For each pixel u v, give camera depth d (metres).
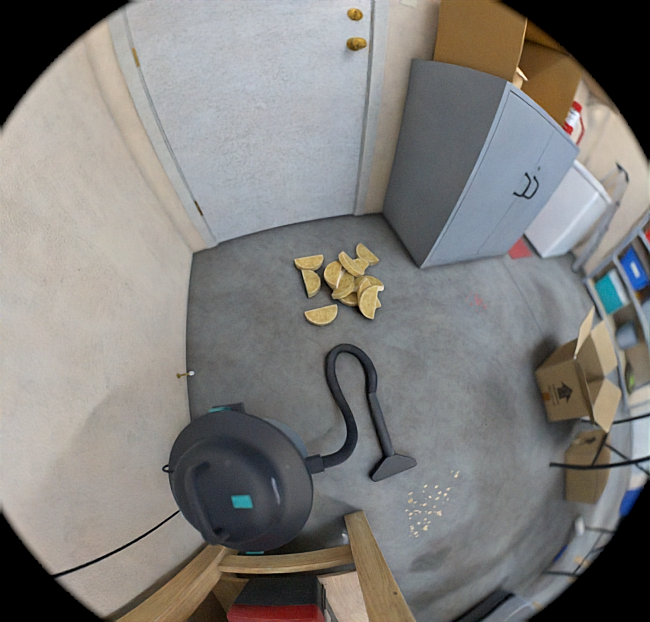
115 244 0.441
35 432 0.102
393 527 0.486
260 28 0.205
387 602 0.119
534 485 0.432
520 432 0.575
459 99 0.316
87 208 0.301
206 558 0.287
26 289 0.138
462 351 0.765
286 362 0.777
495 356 0.743
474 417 0.642
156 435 0.464
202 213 0.855
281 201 0.943
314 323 0.820
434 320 0.832
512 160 0.380
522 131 0.265
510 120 0.246
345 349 0.762
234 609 0.126
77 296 0.290
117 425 0.332
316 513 0.533
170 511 0.352
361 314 0.854
